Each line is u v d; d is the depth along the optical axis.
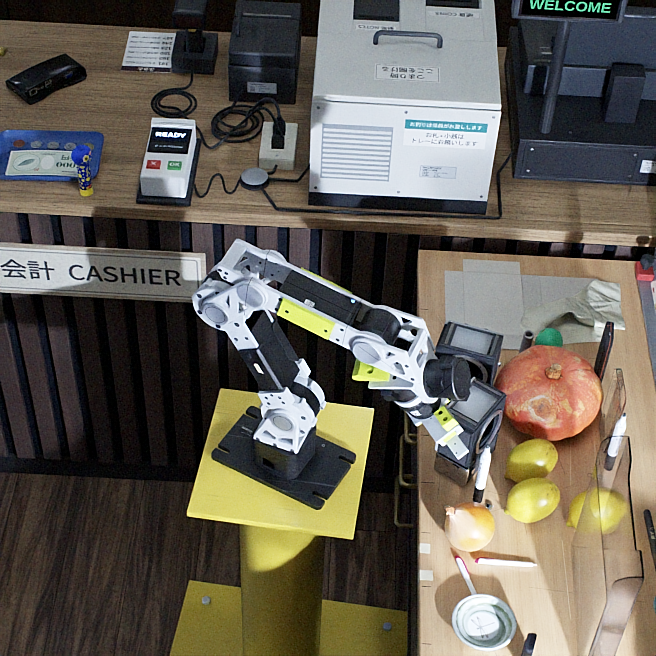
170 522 3.125
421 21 2.550
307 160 2.656
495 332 2.212
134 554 3.060
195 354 2.864
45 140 2.664
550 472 2.200
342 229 2.558
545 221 2.556
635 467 2.214
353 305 1.909
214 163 2.639
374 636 2.922
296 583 2.357
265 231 2.571
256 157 2.657
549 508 2.080
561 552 2.092
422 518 2.127
